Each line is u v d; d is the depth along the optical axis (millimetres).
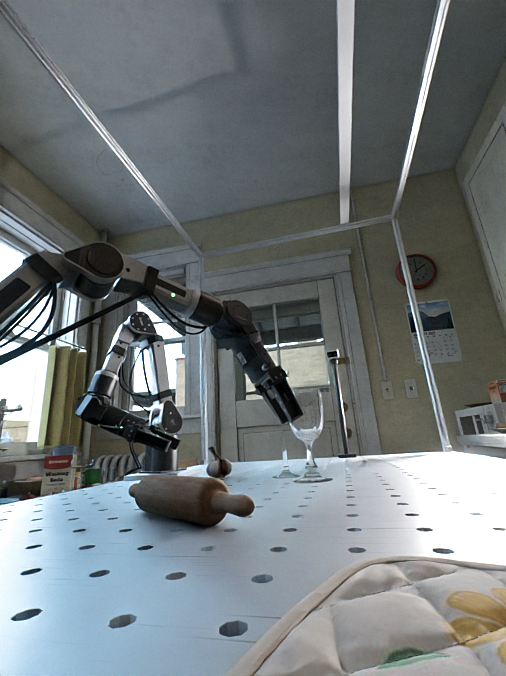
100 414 772
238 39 1566
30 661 123
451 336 2099
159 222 2801
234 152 2174
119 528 325
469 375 2015
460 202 2338
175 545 257
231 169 2307
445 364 2062
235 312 623
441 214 2343
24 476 1872
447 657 102
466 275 2187
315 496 430
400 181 1186
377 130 2084
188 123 1958
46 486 1600
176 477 359
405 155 1082
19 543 293
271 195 2577
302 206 2611
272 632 121
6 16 674
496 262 1458
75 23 1469
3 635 143
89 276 481
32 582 200
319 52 1641
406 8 1492
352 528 273
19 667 120
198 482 320
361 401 2089
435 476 541
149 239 2851
